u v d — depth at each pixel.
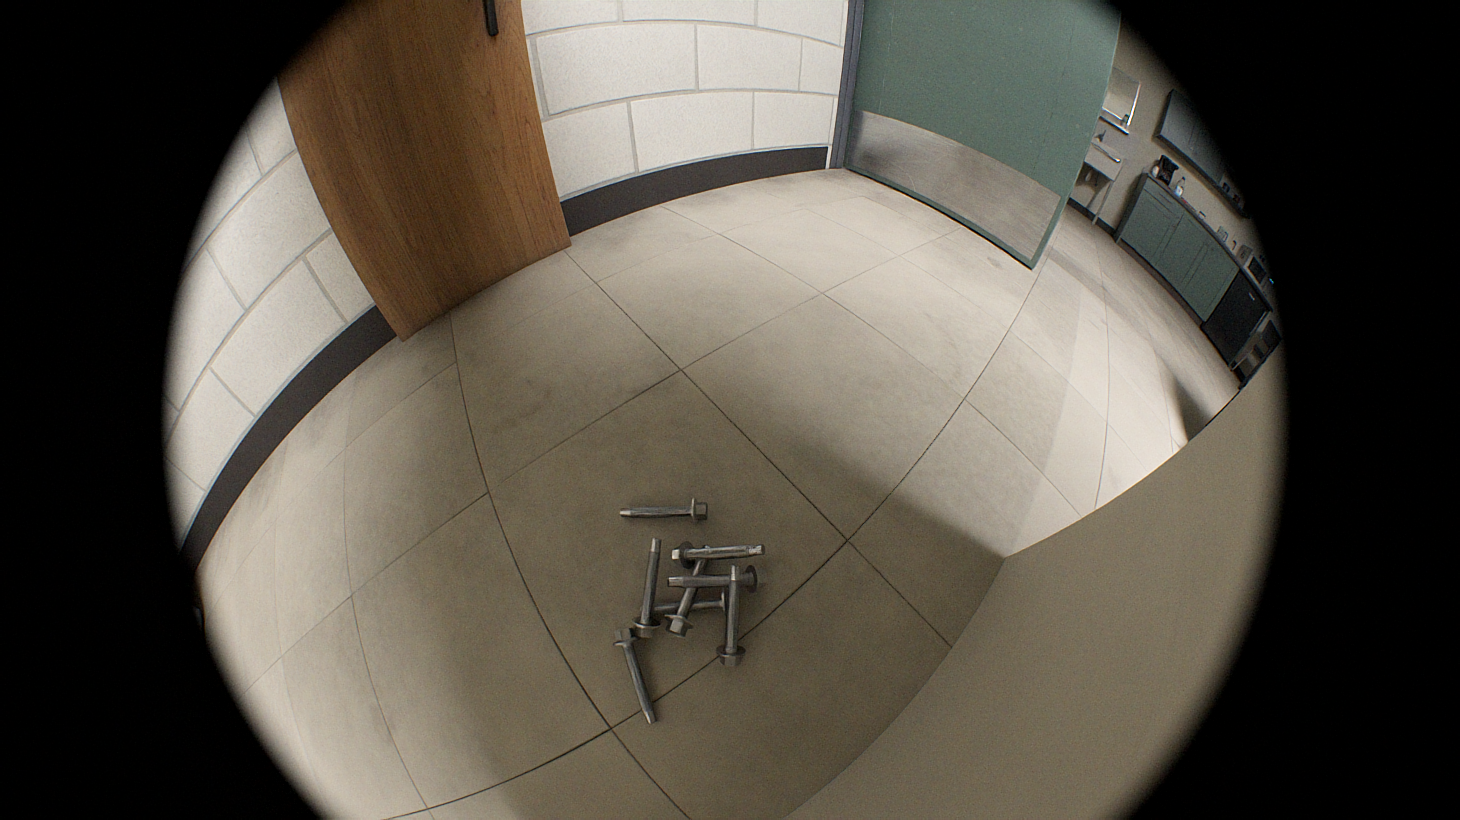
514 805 0.156
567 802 0.172
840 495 0.366
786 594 0.307
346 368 0.484
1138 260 1.522
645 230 0.736
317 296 0.350
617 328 0.524
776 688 0.254
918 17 0.480
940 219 0.888
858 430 0.415
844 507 0.358
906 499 0.360
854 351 0.496
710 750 0.219
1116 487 0.342
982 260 0.737
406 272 0.464
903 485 0.370
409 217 0.403
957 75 0.552
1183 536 0.070
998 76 0.454
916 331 0.530
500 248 0.593
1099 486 0.348
